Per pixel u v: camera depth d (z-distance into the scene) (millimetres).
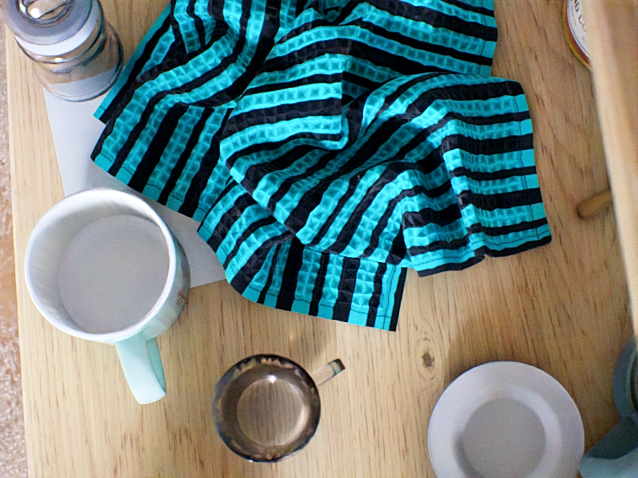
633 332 708
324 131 691
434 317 711
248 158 690
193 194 722
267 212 694
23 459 1533
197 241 722
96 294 708
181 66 699
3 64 1658
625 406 672
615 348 706
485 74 742
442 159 722
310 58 689
